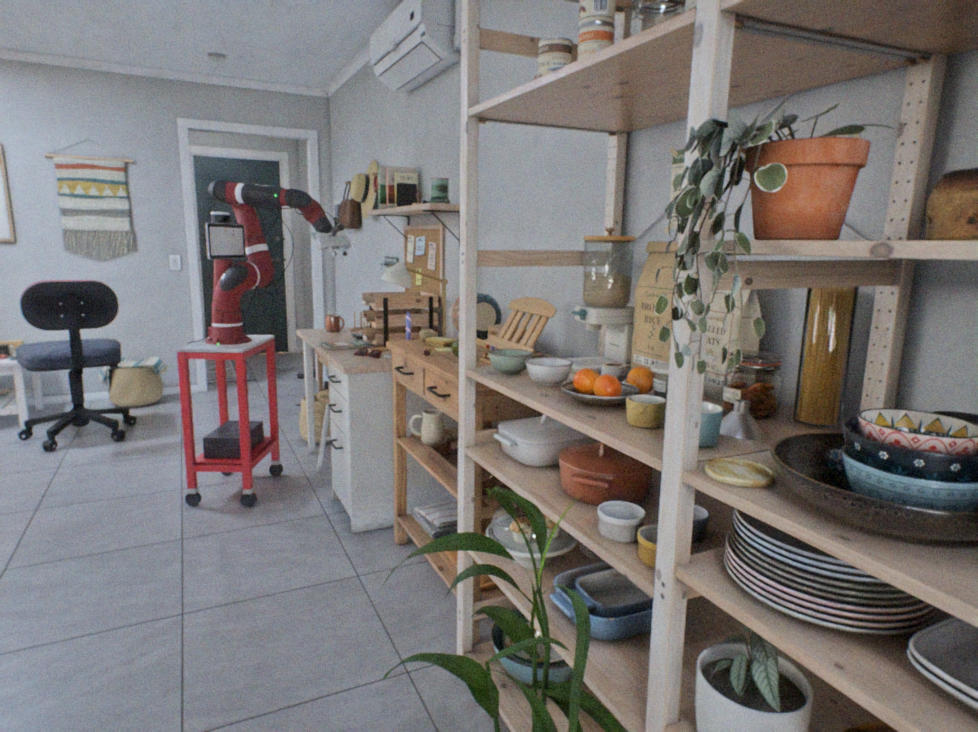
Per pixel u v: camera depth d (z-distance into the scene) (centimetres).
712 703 97.9
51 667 192.1
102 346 395.5
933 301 113.5
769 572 88.8
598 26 130.7
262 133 511.0
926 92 108.0
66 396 486.6
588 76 121.6
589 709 104.4
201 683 185.3
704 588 96.8
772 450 90.7
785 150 80.7
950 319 111.2
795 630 86.1
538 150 231.2
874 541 76.9
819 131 130.9
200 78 486.7
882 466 76.9
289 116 518.3
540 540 107.8
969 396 109.4
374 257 437.9
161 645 202.1
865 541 76.9
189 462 299.7
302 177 664.3
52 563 251.6
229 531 279.3
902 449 74.2
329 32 379.8
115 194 476.1
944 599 65.9
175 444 394.0
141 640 204.6
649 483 143.3
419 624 213.9
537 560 171.8
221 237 297.0
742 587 96.4
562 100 142.5
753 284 100.4
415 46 288.7
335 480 304.9
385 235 410.9
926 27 93.8
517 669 171.5
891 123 118.1
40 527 282.0
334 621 215.0
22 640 204.7
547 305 199.6
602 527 125.3
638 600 153.0
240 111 502.8
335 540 272.0
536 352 236.2
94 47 423.9
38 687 183.8
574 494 142.4
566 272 219.7
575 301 215.8
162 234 495.0
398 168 341.7
